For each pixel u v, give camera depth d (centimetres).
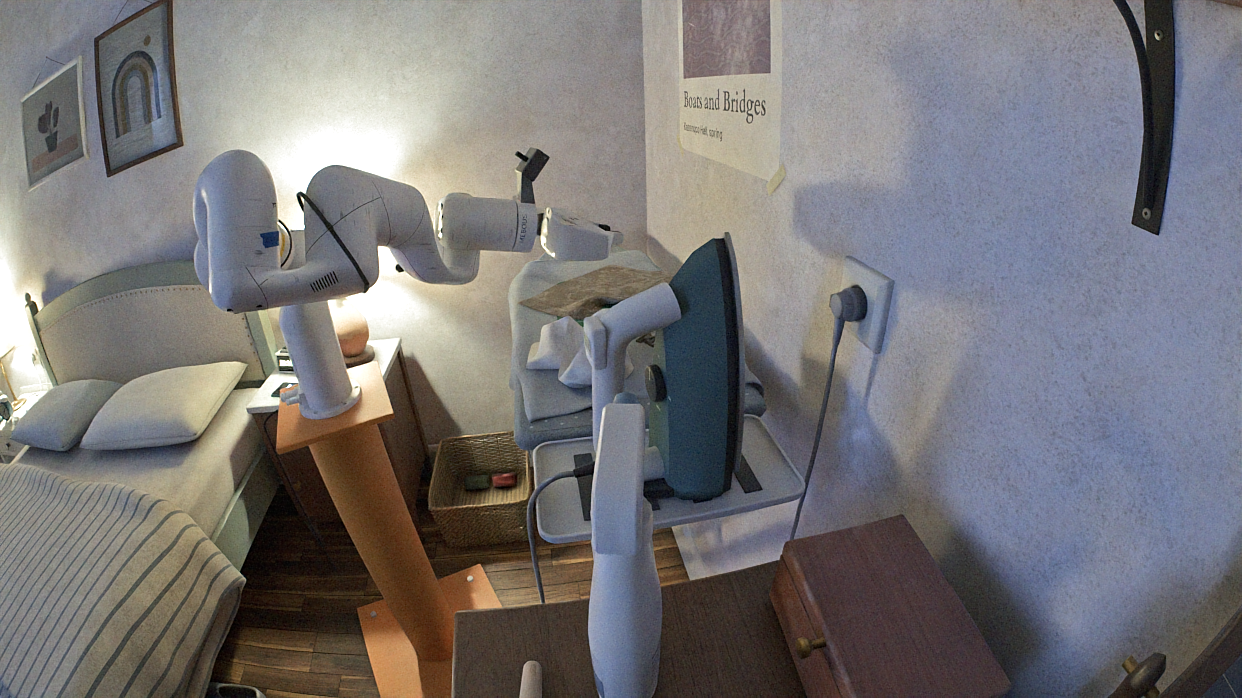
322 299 47.4
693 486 51.1
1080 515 23.4
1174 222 15.2
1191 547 13.3
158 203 118.4
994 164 29.9
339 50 115.1
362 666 107.6
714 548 116.5
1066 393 25.4
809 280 62.8
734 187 83.7
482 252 150.7
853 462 55.5
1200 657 7.2
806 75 54.6
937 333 39.7
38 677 29.8
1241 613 5.7
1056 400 26.4
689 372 46.8
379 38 116.4
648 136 139.9
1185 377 15.3
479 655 35.7
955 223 35.6
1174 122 13.5
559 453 60.6
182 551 78.5
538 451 60.5
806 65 54.0
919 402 43.0
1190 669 7.5
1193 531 13.4
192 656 67.6
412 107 127.6
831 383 59.8
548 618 39.4
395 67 121.3
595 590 27.8
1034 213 26.9
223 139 116.9
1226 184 10.8
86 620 47.5
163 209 119.8
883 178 44.5
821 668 28.6
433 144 133.6
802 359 67.1
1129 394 19.8
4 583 41.6
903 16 35.2
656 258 148.5
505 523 147.8
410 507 142.4
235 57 106.8
